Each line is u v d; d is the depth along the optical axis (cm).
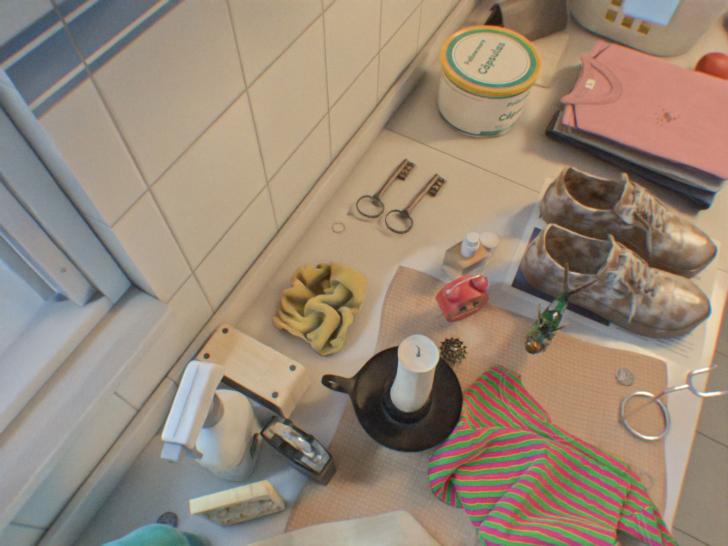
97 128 39.4
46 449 48.5
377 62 81.7
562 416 68.4
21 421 49.7
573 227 81.2
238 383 63.6
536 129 94.1
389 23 79.2
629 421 68.3
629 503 62.8
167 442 44.2
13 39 30.8
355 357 71.9
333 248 80.5
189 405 45.6
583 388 70.4
